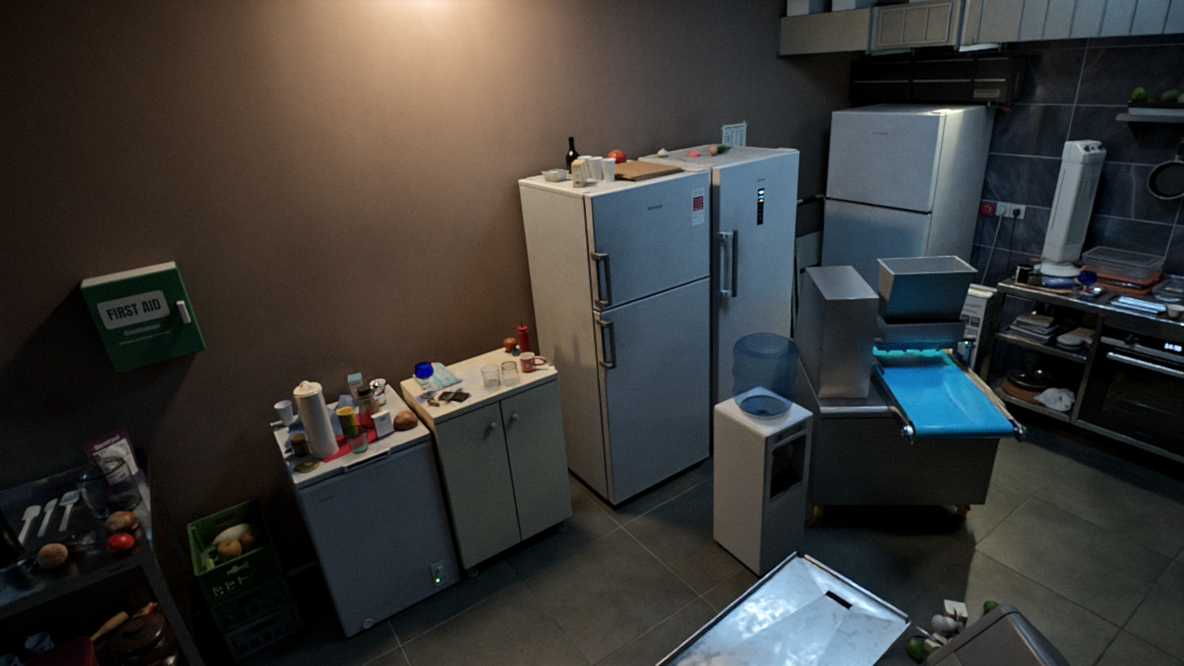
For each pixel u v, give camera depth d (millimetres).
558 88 3213
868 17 3530
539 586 2954
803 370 3236
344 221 2815
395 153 2852
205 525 2803
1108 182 3563
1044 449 3597
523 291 3460
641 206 2860
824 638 1538
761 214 3341
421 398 2775
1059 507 3156
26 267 2234
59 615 2628
